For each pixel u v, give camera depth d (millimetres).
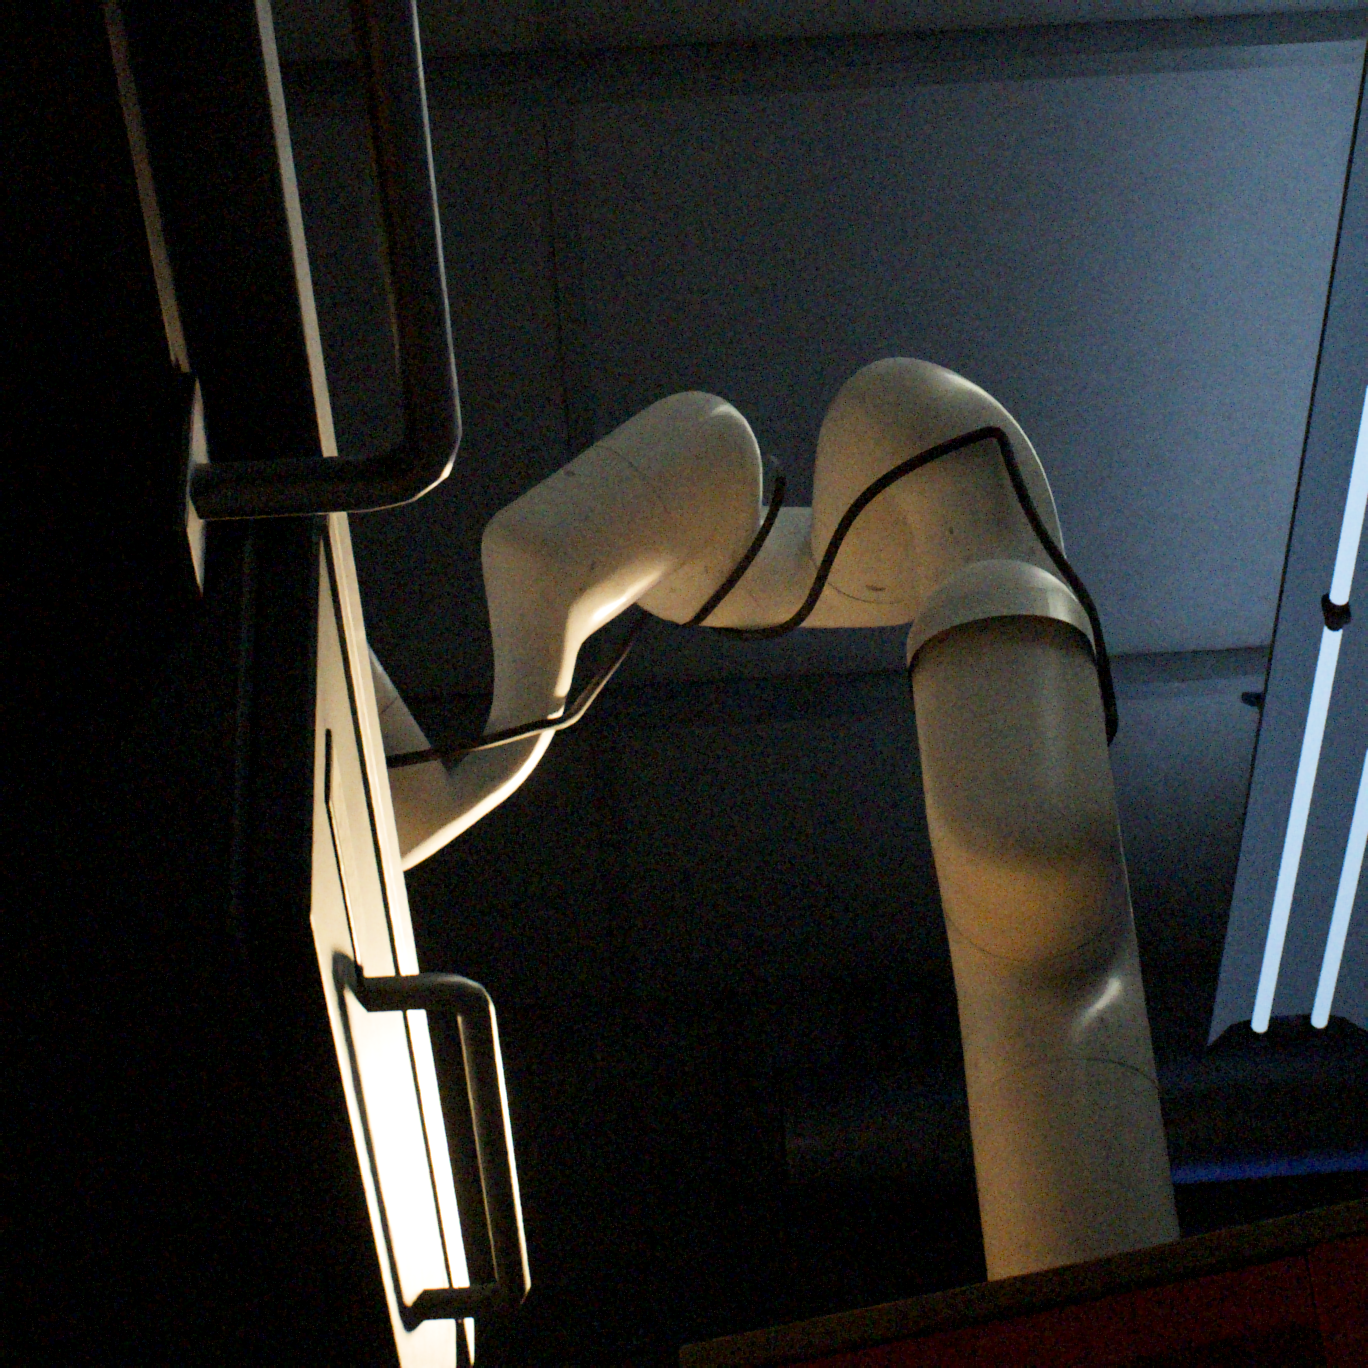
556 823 6240
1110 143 5088
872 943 6602
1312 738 5308
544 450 5495
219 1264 1065
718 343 5342
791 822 6289
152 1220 1043
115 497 1030
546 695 1890
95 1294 1075
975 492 1928
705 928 6523
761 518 2064
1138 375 5465
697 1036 6636
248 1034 969
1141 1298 1489
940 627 1781
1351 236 4508
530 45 4868
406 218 873
